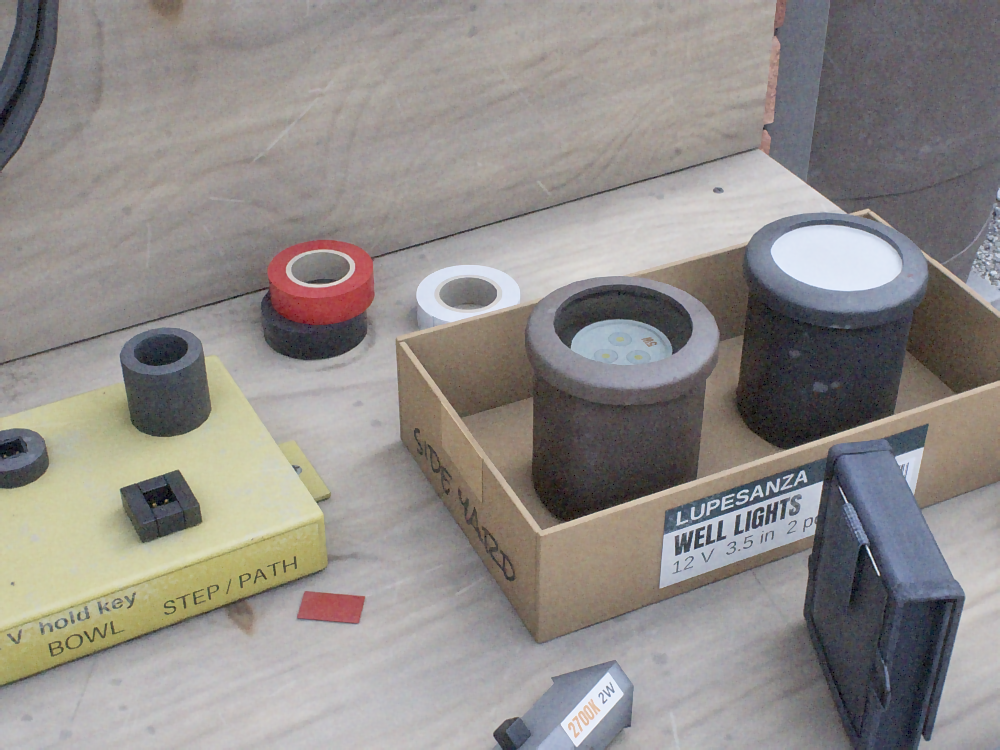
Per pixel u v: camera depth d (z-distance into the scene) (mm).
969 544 810
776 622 767
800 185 1093
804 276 815
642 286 801
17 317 916
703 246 1032
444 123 988
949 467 820
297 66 916
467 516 801
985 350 865
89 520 764
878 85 1455
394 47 941
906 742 695
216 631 762
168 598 749
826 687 734
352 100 946
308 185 964
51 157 873
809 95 1213
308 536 772
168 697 729
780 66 1182
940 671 659
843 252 833
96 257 920
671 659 748
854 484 683
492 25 966
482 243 1035
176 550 748
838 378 820
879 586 647
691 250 1028
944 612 637
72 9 833
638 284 803
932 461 811
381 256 1022
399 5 927
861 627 671
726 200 1078
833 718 719
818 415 836
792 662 746
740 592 783
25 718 719
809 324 805
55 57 843
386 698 729
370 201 993
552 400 773
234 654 750
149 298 953
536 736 672
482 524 783
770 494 767
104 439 813
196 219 939
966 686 734
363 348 943
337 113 946
